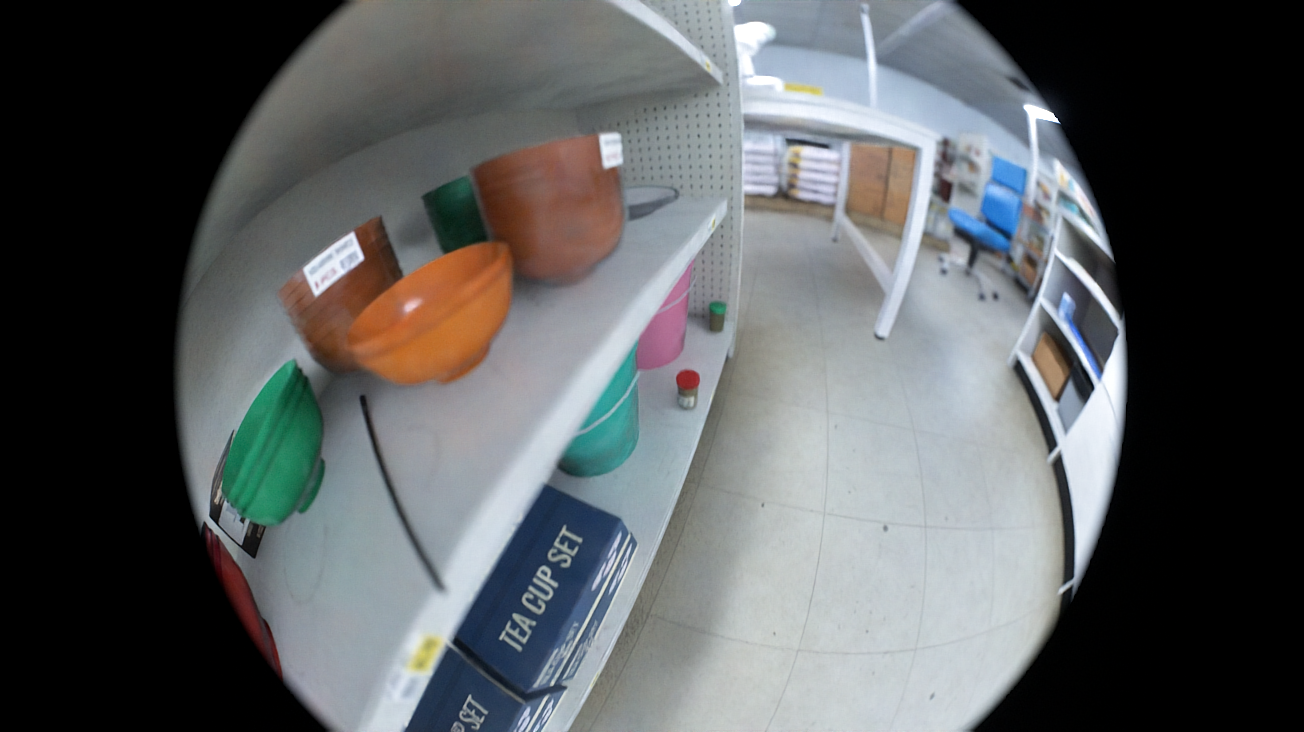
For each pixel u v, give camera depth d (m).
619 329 0.245
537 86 0.287
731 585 0.466
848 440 0.658
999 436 0.504
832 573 0.438
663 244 0.370
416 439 0.166
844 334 0.972
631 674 0.352
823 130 1.211
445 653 0.178
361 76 0.052
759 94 0.560
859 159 1.686
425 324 0.138
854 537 0.480
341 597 0.072
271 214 0.091
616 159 0.223
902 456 0.586
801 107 0.545
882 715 0.148
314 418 0.127
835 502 0.550
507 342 0.239
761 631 0.387
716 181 0.595
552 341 0.231
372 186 0.231
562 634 0.220
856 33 1.487
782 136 3.127
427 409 0.188
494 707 0.139
